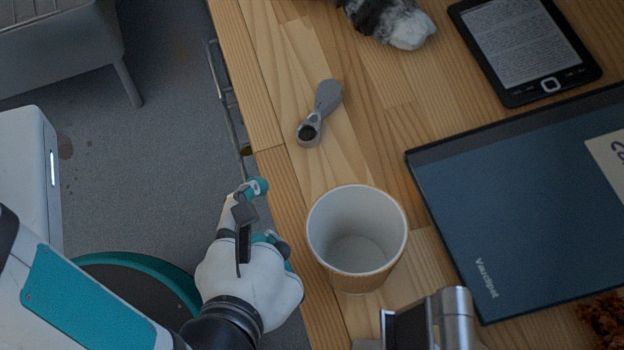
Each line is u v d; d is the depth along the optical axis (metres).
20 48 1.644
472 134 0.819
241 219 0.592
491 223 0.764
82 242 1.830
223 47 0.991
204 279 0.650
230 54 0.983
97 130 1.973
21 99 2.097
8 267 0.435
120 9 2.147
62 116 2.028
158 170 1.863
